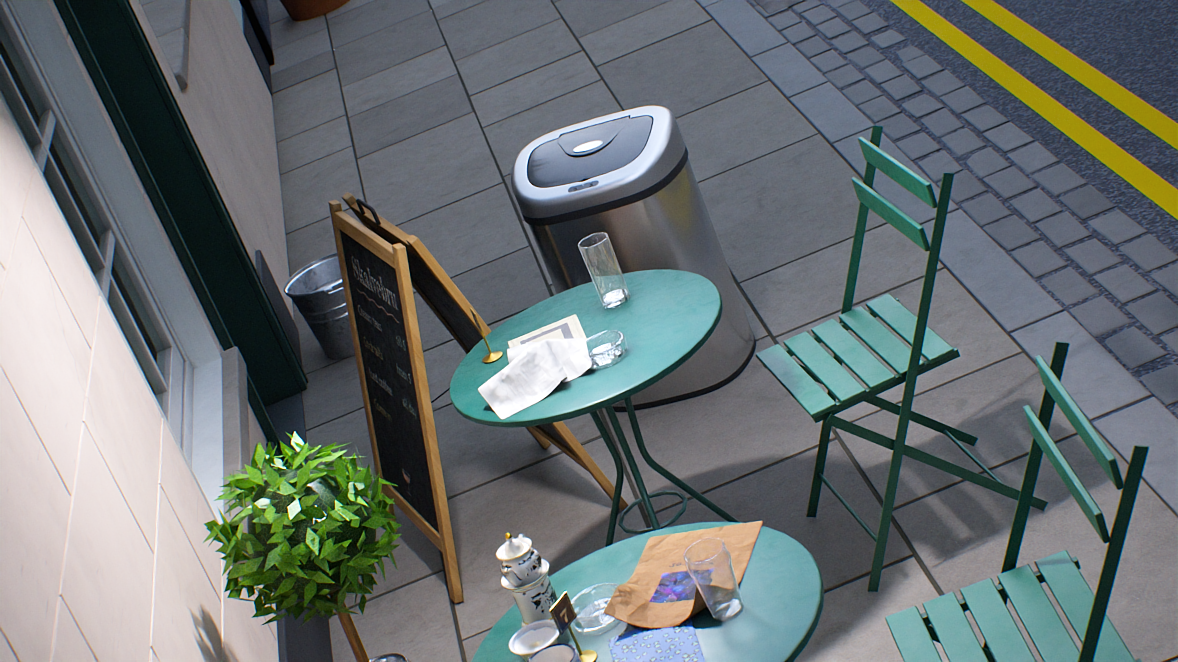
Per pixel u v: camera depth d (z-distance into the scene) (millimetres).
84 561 3324
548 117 8199
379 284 5120
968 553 4598
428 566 5396
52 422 3478
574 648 3263
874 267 6010
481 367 4542
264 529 3878
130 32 6185
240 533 3810
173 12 7556
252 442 5365
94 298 4193
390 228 5081
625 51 8591
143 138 6303
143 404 4245
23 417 3314
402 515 5695
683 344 4292
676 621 3398
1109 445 4776
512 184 5614
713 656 3282
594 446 5658
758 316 6009
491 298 6804
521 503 5518
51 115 4985
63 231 4162
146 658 3458
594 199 5463
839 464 5122
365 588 4018
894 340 4578
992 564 4530
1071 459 4780
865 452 5127
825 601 4628
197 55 7613
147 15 7666
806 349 4689
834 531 4864
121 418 3996
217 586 4235
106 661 3216
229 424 5010
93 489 3566
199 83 7333
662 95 7959
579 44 8916
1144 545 4397
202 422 5070
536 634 3459
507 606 5086
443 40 9696
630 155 5491
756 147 7150
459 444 5950
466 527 5509
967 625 3585
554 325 4599
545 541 5297
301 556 3804
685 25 8612
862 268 6032
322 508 3859
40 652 2908
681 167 5543
